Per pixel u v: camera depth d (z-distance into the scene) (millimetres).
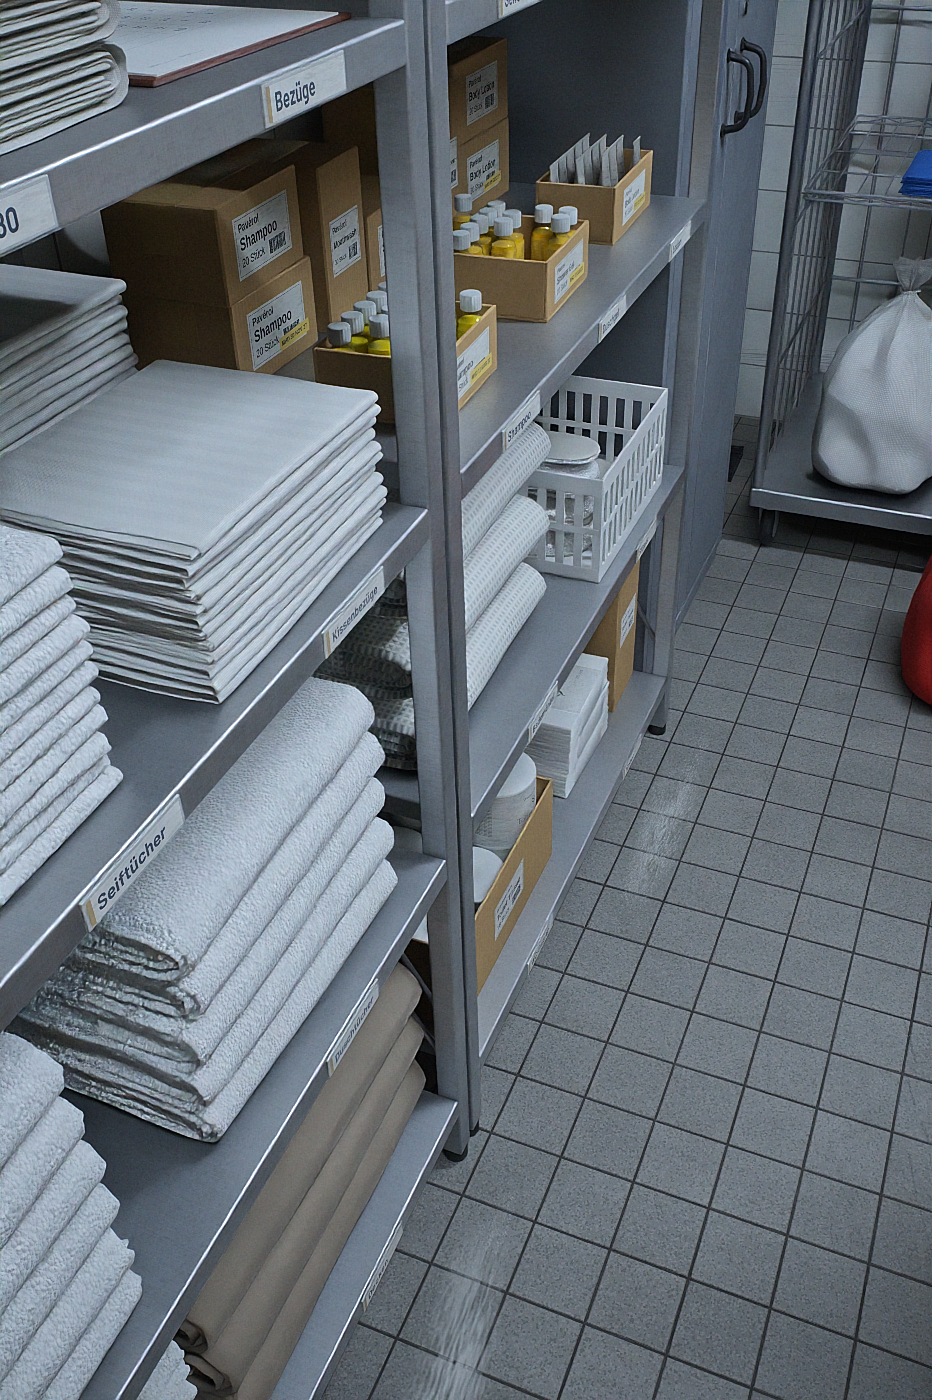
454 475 1146
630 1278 1565
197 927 953
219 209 1195
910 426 2656
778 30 2955
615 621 2128
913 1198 1640
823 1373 1469
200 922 957
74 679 754
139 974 983
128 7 917
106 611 879
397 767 1475
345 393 1001
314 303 1397
